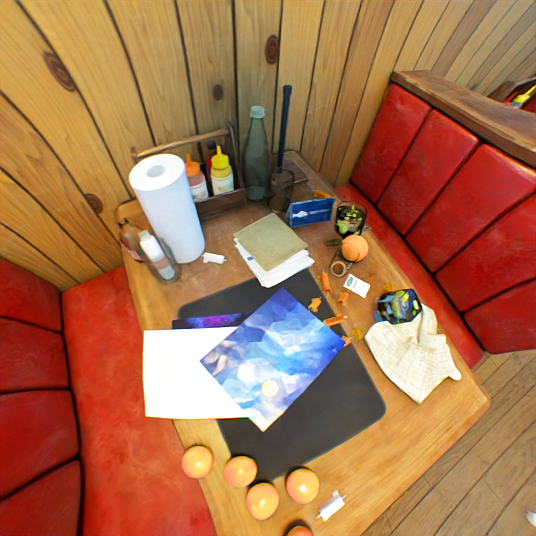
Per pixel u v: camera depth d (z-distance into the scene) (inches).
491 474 38.55
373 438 18.45
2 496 18.56
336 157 45.06
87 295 36.36
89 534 22.04
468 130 26.40
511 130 23.67
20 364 22.69
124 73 19.12
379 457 17.59
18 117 17.93
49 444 21.83
